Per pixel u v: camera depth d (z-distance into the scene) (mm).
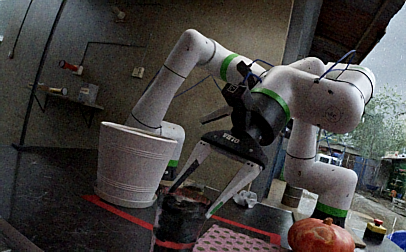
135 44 1765
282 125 472
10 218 389
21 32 2295
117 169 644
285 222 898
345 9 2010
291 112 484
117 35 1830
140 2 1797
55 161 885
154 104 923
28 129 2073
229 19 1556
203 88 1567
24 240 354
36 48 2159
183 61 875
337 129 450
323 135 14649
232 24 1546
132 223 564
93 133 1807
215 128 1519
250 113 438
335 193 854
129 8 1824
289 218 972
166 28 1696
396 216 6498
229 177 1465
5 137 2197
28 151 891
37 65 2121
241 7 1538
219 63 956
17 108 2164
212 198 1024
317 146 4826
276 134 463
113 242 446
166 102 941
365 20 1966
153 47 1713
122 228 521
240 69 688
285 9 1445
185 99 1598
